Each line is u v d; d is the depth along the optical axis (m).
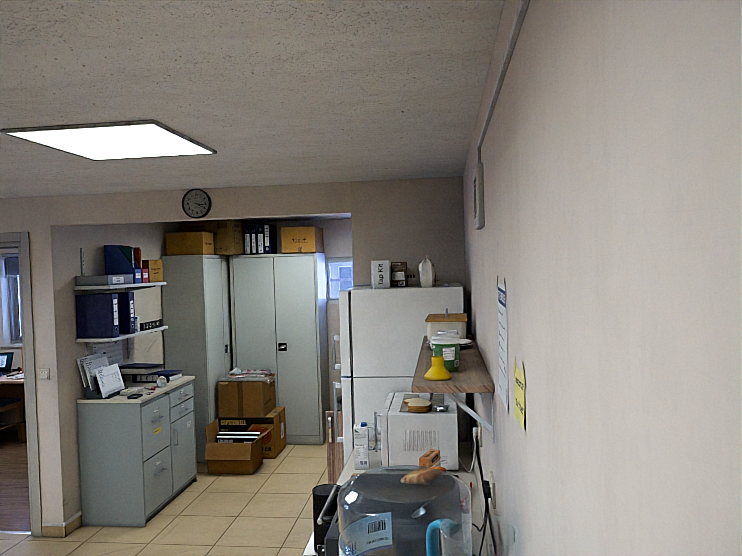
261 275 6.161
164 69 1.612
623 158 0.471
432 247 3.789
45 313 4.127
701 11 0.326
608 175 0.514
